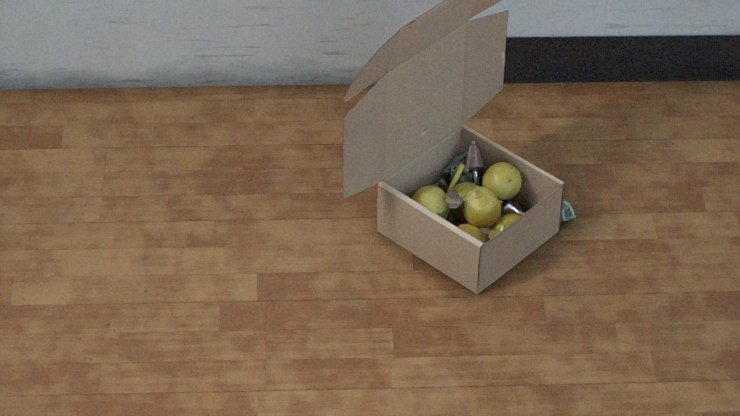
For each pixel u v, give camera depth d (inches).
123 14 126.94
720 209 122.58
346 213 121.58
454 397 109.61
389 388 110.05
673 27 129.87
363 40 129.37
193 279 116.66
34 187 122.92
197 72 130.52
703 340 113.50
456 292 116.25
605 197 123.26
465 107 121.06
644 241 120.10
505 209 119.16
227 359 111.55
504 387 110.28
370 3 127.32
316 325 113.85
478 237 116.85
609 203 122.82
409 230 117.58
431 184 122.48
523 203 121.32
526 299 115.90
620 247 119.63
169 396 109.22
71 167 124.51
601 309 115.35
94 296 115.35
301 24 128.21
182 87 131.22
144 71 130.24
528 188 120.21
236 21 127.78
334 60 130.40
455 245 114.96
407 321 114.26
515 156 119.69
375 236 119.97
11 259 117.69
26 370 110.53
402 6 127.61
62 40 128.13
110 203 121.87
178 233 119.82
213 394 109.41
